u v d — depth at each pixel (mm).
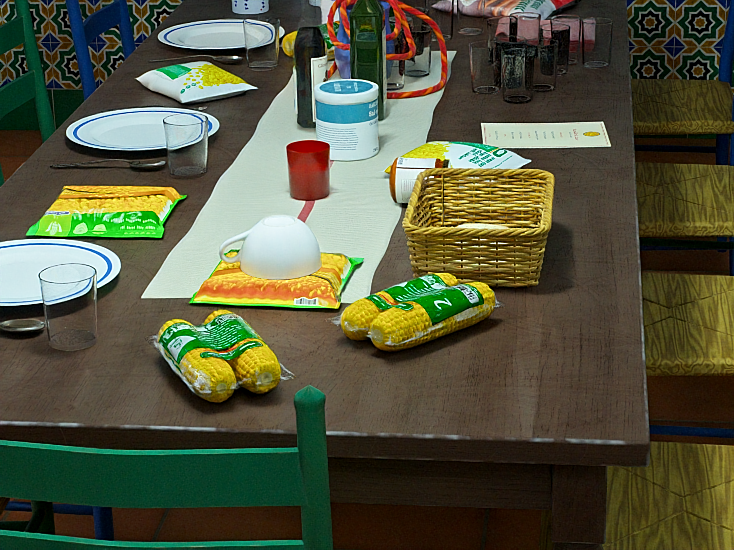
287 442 2109
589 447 2067
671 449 2726
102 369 2280
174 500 1786
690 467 2670
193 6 4221
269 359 2176
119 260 2588
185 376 2187
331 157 3074
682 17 5689
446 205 2730
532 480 2152
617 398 2168
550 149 3112
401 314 2290
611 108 3342
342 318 2331
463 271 2501
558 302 2457
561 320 2398
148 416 2149
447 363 2275
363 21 3232
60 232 2749
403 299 2349
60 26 5931
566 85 3499
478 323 2394
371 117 3064
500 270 2489
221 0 4275
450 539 3426
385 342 2281
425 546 3404
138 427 2126
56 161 3108
